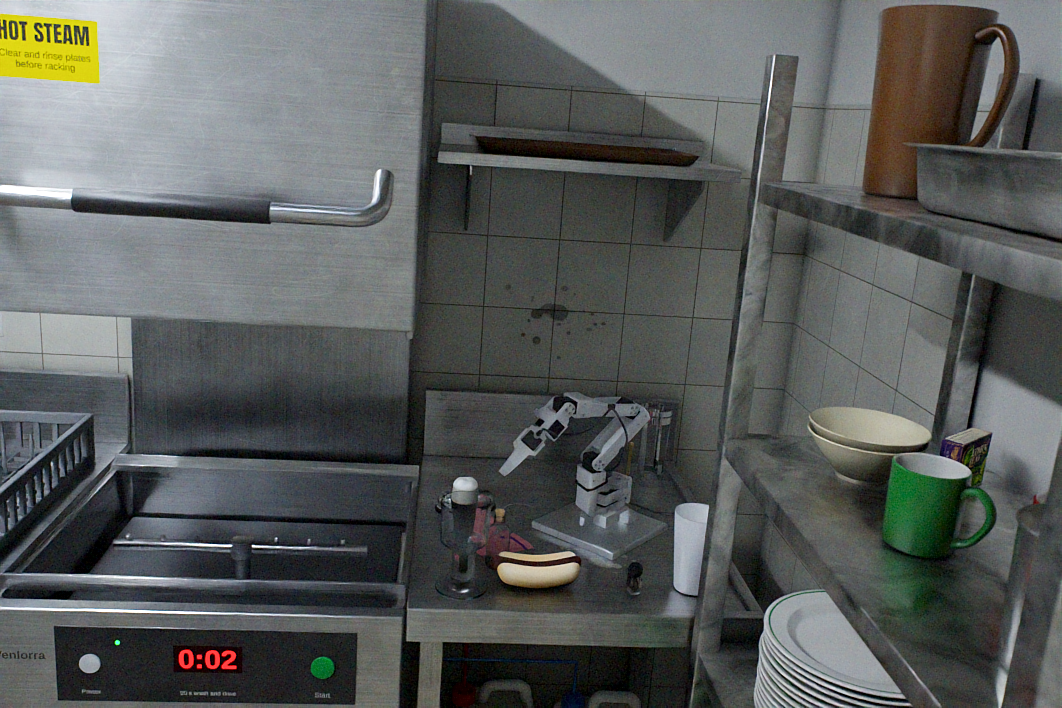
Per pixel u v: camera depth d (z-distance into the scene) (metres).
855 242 1.807
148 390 1.957
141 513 2.011
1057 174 0.735
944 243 0.786
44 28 1.208
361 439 2.017
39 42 1.212
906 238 0.851
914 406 1.550
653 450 2.138
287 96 1.249
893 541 1.033
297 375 1.971
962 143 1.096
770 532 2.187
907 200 1.098
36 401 2.011
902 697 1.127
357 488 2.031
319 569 1.835
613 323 2.079
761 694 1.262
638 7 1.917
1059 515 0.620
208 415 1.980
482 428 2.096
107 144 1.249
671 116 1.975
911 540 1.017
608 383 2.113
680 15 1.927
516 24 1.909
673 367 2.114
